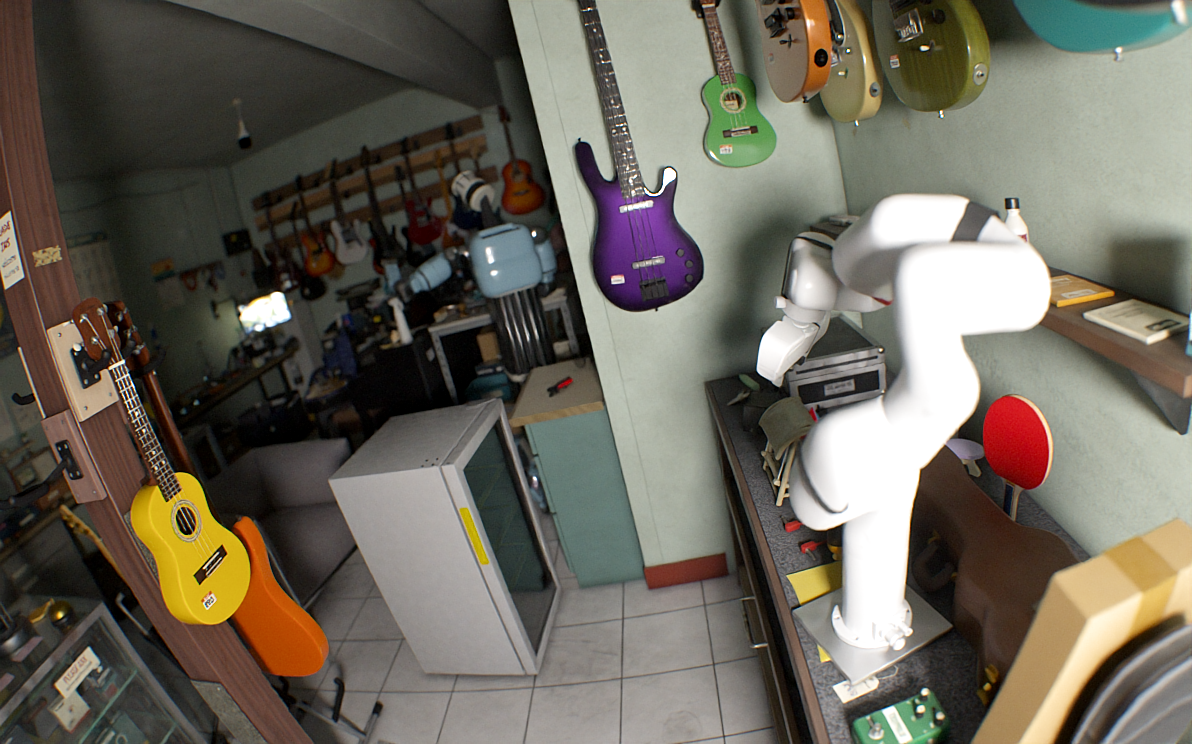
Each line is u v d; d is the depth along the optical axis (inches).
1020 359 35.48
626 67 62.15
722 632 73.73
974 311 17.19
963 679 24.40
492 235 100.36
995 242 19.06
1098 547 27.30
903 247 20.80
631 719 62.97
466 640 71.99
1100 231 23.66
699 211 67.70
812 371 57.76
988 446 34.03
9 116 22.11
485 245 99.26
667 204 62.61
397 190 202.59
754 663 66.86
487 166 199.03
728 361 73.83
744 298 71.02
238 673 37.90
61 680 34.32
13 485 86.84
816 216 67.08
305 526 87.62
